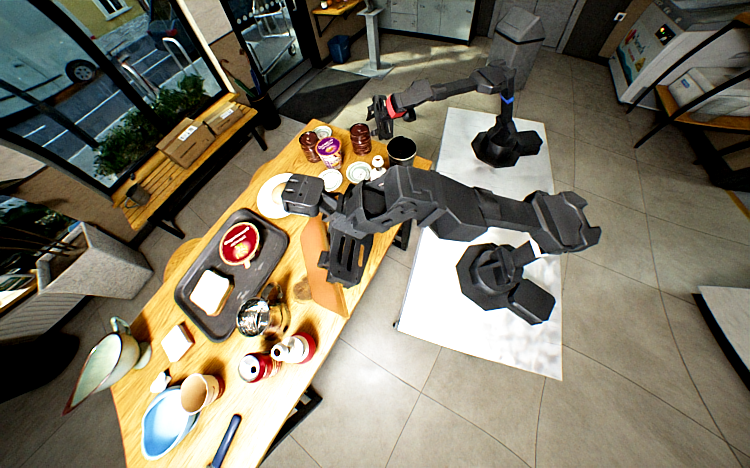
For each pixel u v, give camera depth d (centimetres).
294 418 78.3
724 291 96.5
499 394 98.9
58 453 106.8
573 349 103.5
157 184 169.7
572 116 208.1
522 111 221.7
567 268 130.2
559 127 202.1
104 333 140.4
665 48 156.5
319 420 103.4
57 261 121.7
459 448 88.4
